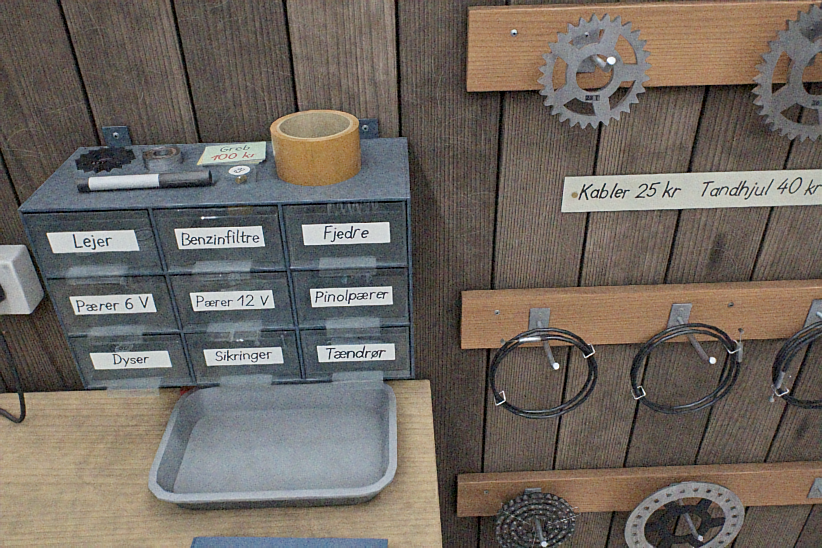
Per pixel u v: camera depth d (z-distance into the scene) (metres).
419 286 0.946
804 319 0.967
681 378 1.052
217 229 0.698
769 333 0.979
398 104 0.819
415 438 0.910
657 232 0.909
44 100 0.790
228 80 0.783
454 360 1.021
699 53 0.757
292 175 0.712
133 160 0.781
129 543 0.783
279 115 0.807
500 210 0.884
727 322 0.966
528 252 0.920
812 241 0.923
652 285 0.949
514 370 1.034
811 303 0.951
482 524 1.234
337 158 0.704
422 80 0.788
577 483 1.146
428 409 0.956
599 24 0.690
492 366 0.931
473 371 1.033
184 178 0.707
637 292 0.935
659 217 0.897
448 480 1.167
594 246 0.919
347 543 0.747
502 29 0.737
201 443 0.906
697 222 0.901
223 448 0.897
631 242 0.917
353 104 0.802
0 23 0.742
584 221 0.896
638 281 0.952
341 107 0.803
